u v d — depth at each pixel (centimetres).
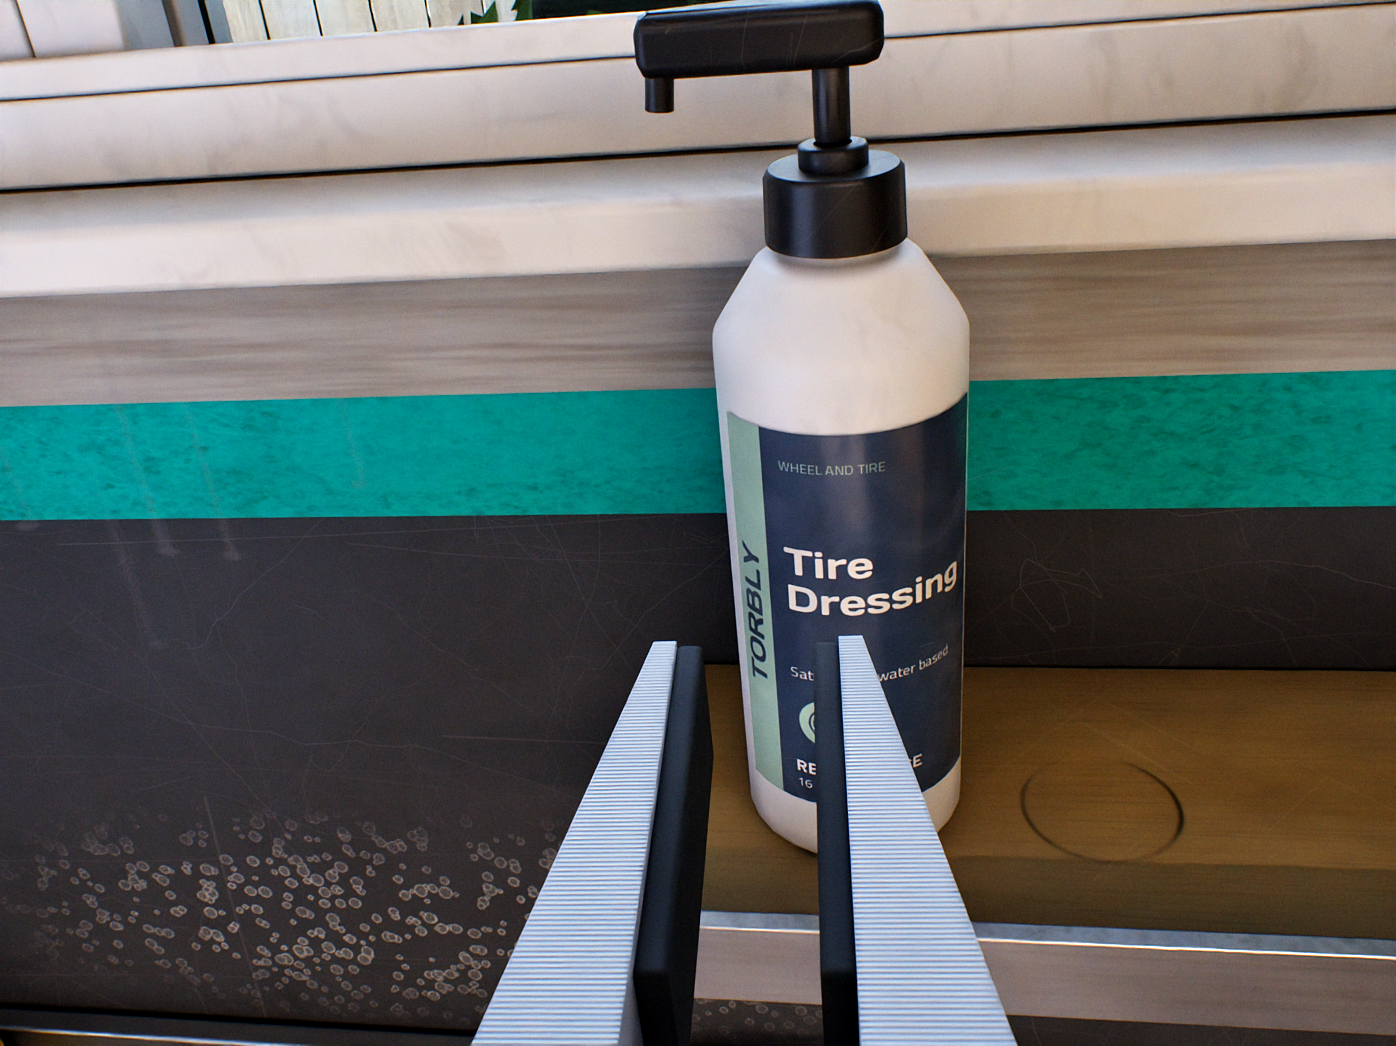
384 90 38.9
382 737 48.3
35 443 43.7
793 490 29.7
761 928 32.0
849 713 8.8
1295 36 34.6
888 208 28.0
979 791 37.3
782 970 32.6
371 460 42.1
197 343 40.8
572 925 7.3
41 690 49.6
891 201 28.0
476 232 35.3
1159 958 30.6
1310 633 40.4
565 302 38.3
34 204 40.4
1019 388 37.7
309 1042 56.3
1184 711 39.6
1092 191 32.4
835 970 7.0
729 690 42.7
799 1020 53.0
